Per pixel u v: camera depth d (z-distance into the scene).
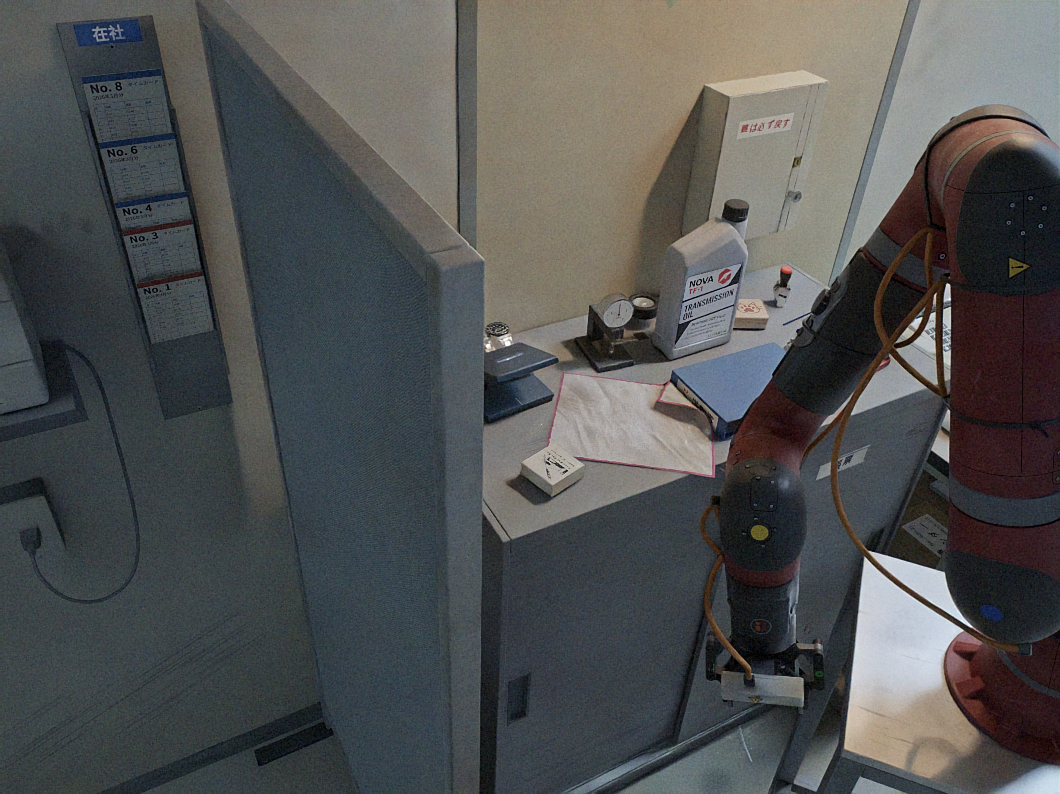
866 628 1.239
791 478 0.944
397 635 0.953
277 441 1.400
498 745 1.457
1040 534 0.807
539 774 1.650
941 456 1.643
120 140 1.031
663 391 1.406
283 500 1.530
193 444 1.377
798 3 1.463
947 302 2.004
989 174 0.718
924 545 2.189
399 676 1.005
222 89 1.032
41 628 1.435
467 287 0.539
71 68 1.010
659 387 1.446
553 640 1.407
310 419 1.087
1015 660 1.085
